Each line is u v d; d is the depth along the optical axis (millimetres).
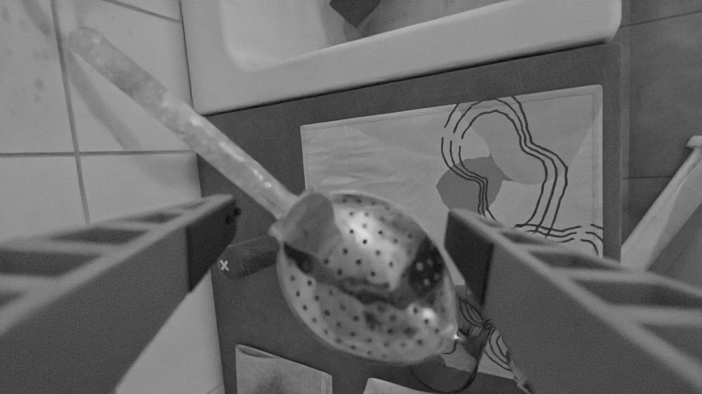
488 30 362
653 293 54
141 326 55
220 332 632
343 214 88
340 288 81
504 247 67
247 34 567
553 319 50
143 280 54
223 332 628
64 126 445
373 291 81
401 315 81
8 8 401
